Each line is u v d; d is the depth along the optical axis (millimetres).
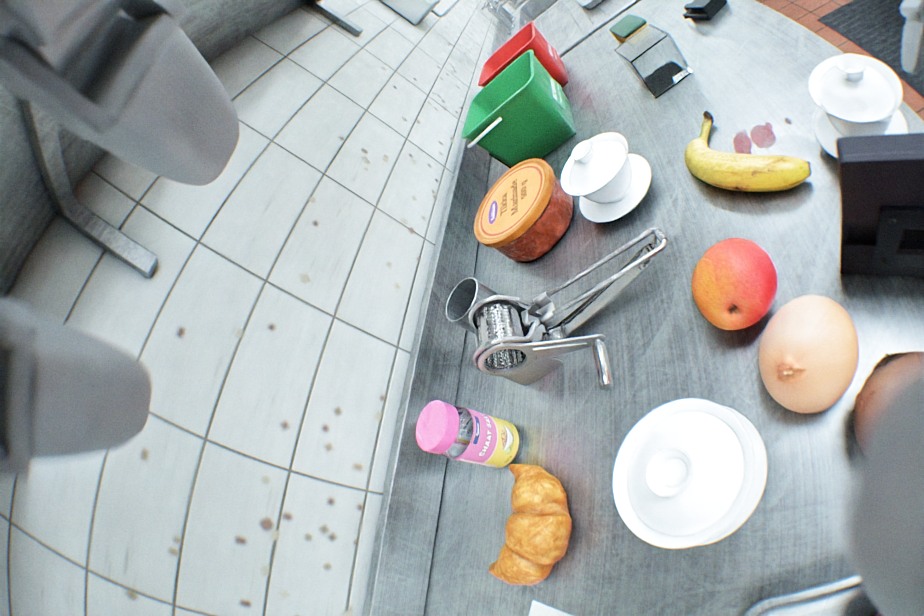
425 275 568
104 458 180
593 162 379
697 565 166
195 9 263
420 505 383
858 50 687
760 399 199
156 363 259
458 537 351
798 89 250
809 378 136
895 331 120
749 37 331
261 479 292
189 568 189
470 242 643
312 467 337
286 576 254
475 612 270
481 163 776
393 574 315
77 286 210
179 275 307
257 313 363
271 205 421
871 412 95
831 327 130
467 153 753
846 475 114
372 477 380
